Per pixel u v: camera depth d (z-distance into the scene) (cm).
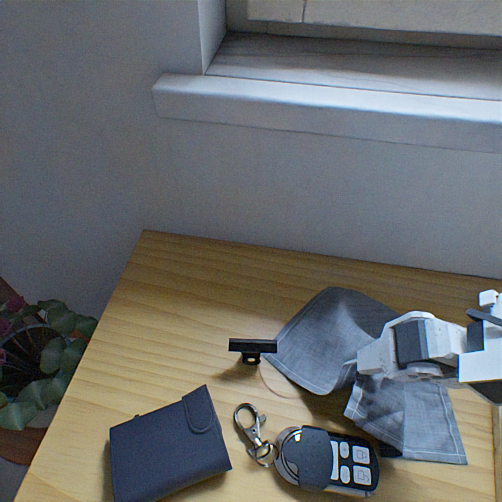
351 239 44.1
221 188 41.2
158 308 41.8
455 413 34.6
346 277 44.8
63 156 41.7
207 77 30.1
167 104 29.9
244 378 36.6
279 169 37.5
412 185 36.0
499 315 20.8
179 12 27.1
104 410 34.5
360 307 39.4
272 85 29.3
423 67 31.6
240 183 40.1
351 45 34.6
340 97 28.1
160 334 39.7
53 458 32.0
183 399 33.1
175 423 31.7
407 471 31.5
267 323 40.6
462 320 41.0
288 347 38.5
